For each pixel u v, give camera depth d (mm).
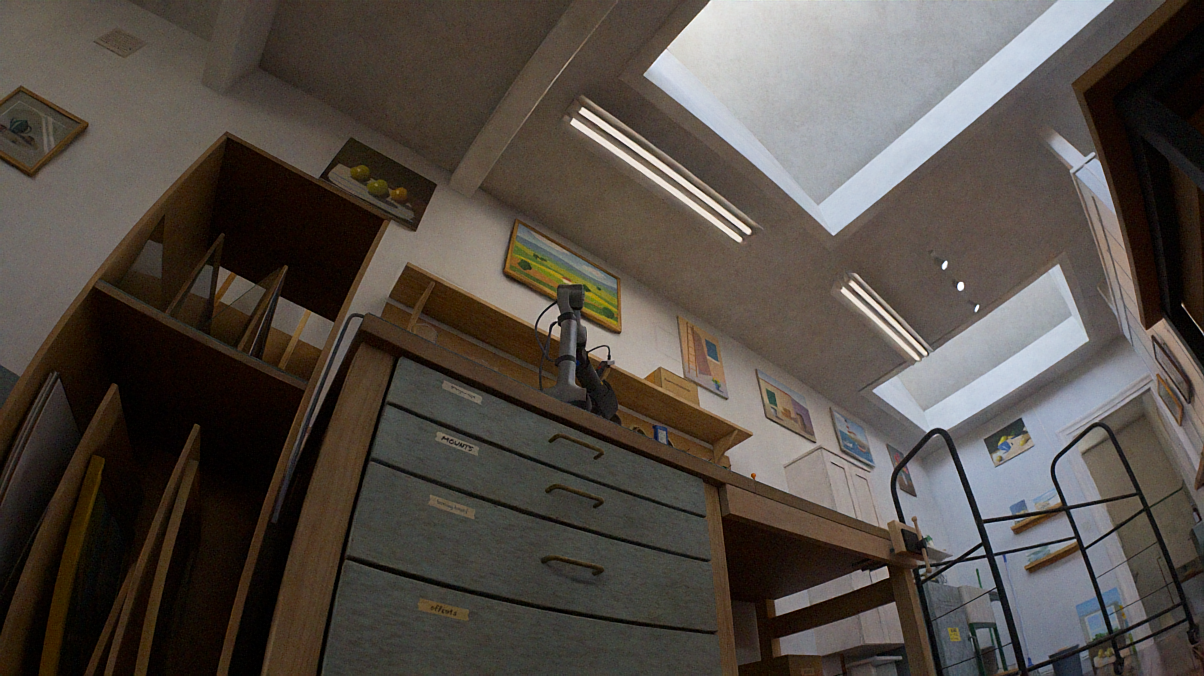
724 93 3113
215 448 1070
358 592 640
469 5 2014
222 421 976
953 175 2623
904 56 2596
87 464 593
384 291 1966
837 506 2717
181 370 845
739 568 1839
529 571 837
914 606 1655
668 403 2491
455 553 773
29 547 458
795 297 3345
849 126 2921
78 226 1188
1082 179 2016
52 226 1115
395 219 2192
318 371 926
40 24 1268
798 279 3230
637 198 2801
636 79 2293
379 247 2066
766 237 2992
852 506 2851
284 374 873
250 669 925
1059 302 3971
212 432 1014
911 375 4915
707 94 3011
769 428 3285
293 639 557
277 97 2097
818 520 1486
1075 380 3954
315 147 2107
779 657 1724
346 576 642
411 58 2176
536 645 762
